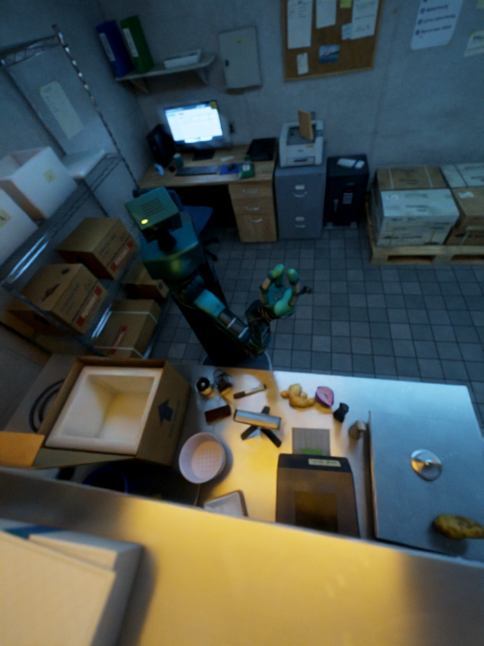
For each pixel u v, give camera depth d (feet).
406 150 8.509
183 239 2.920
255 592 0.907
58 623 0.788
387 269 8.106
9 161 4.543
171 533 1.035
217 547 0.990
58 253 6.010
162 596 0.934
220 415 3.251
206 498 2.820
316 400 3.140
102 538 1.032
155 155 8.570
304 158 7.604
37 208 4.262
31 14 5.234
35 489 1.199
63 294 4.763
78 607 0.802
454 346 6.415
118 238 6.002
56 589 0.834
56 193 4.573
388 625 0.823
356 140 8.481
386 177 8.271
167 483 2.955
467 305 7.006
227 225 10.493
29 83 5.253
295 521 2.070
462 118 7.641
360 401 3.166
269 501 2.726
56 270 5.171
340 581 0.893
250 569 0.942
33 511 1.149
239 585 0.923
